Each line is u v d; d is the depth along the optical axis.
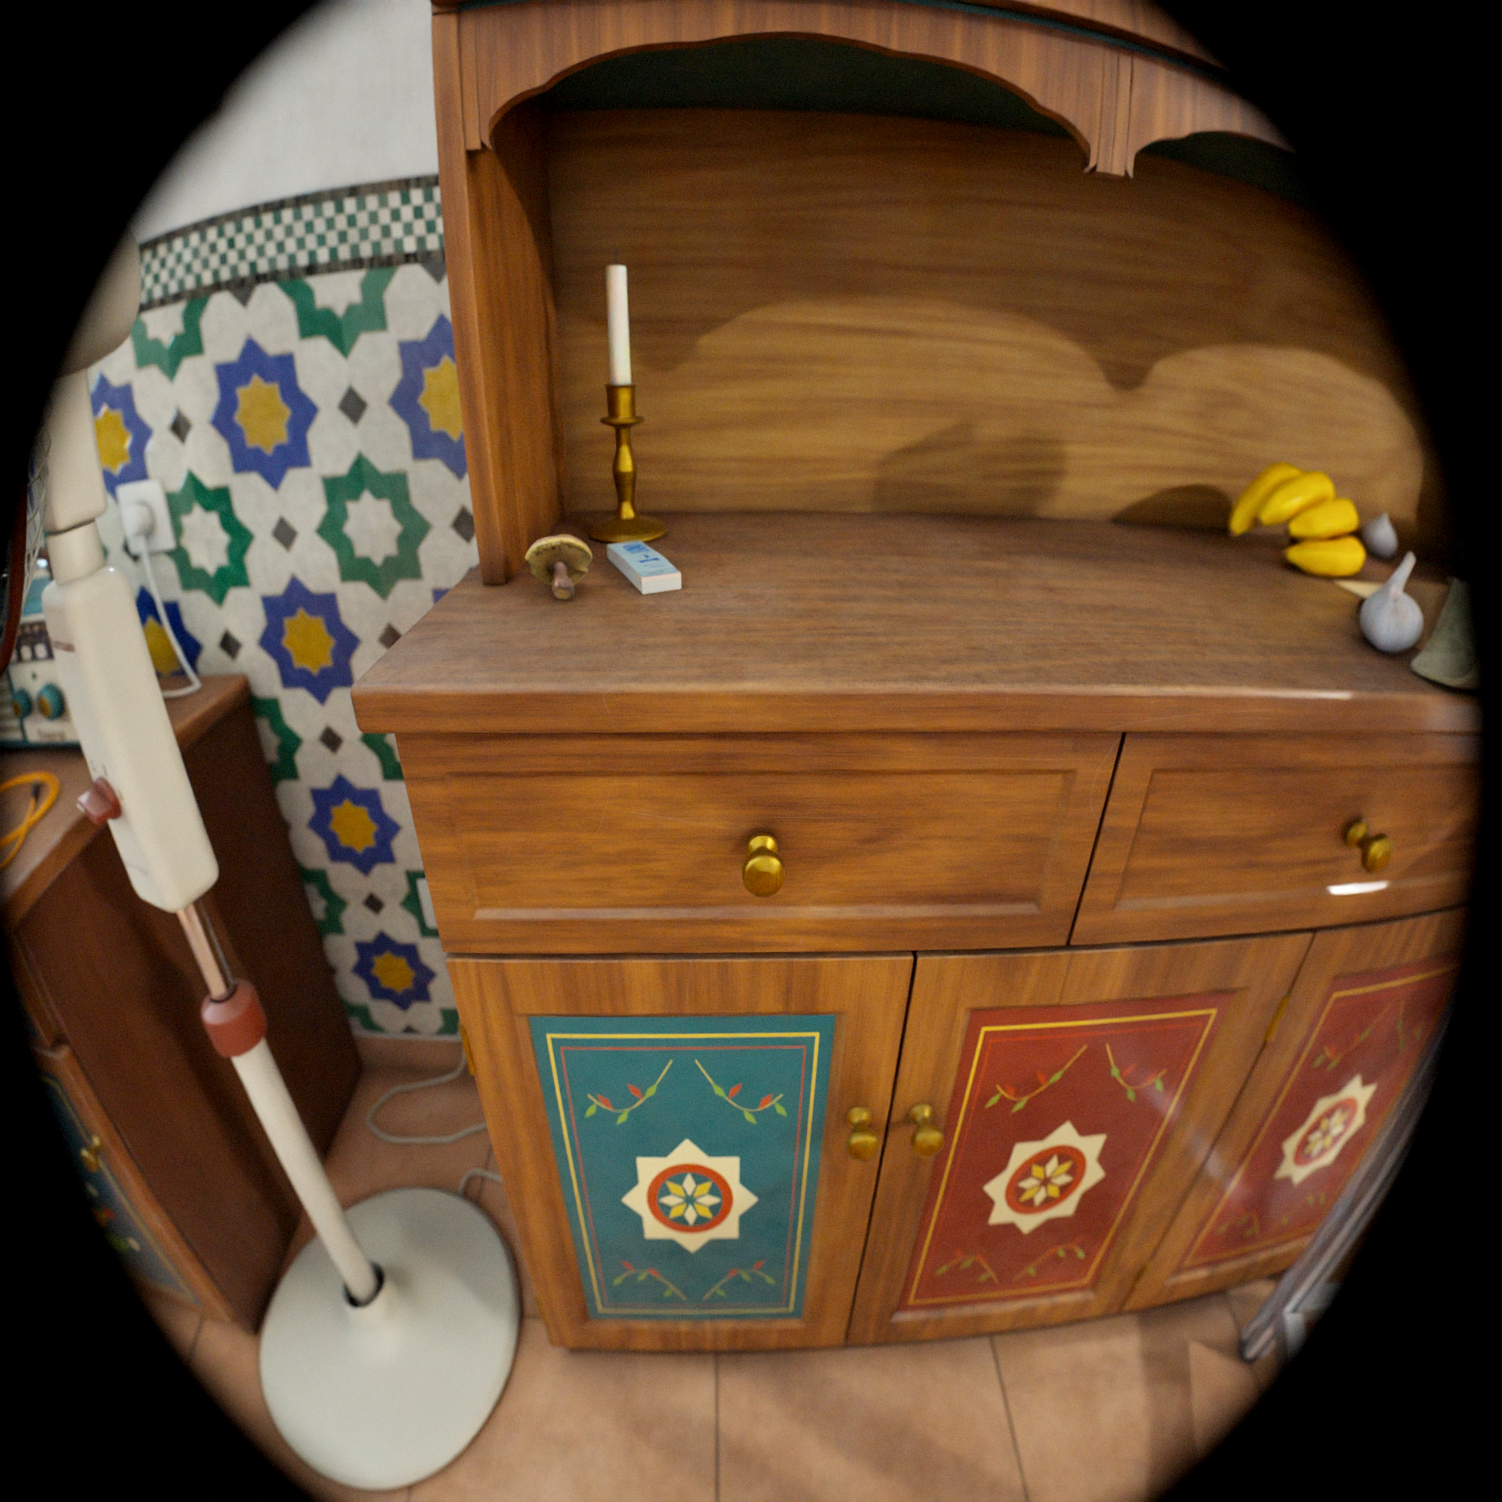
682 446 0.793
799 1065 0.591
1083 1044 0.592
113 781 0.458
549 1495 0.726
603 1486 0.739
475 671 0.425
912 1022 0.563
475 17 0.406
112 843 0.663
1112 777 0.474
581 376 0.758
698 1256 0.717
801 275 0.720
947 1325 0.794
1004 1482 0.732
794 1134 0.630
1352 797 0.489
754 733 0.449
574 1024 0.565
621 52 0.426
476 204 0.472
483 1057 0.571
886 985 0.545
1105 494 0.821
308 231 0.686
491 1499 0.714
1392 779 0.484
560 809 0.476
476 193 0.471
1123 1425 0.765
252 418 0.766
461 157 0.442
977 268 0.717
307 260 0.699
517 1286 0.922
